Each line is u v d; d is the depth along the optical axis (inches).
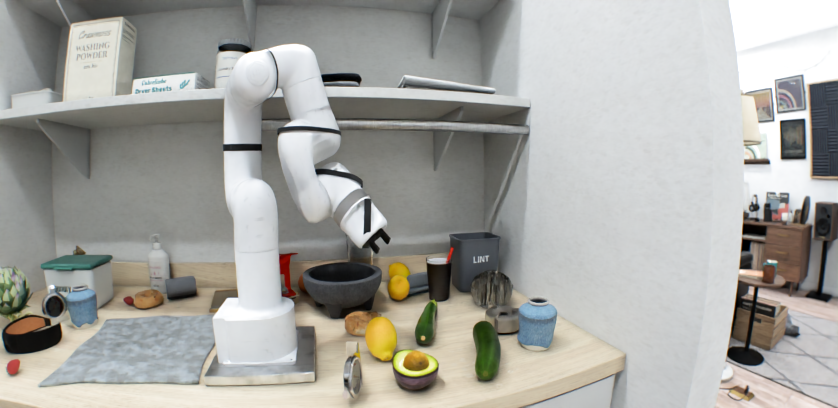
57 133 25.70
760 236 113.84
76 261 25.03
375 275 31.67
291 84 22.29
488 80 43.19
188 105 27.35
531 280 34.24
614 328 22.48
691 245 16.44
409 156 42.84
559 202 29.69
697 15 14.94
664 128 18.31
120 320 23.86
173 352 20.63
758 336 69.26
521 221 36.31
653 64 18.71
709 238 15.23
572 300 27.61
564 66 28.06
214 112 31.53
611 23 22.00
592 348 22.45
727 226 15.64
